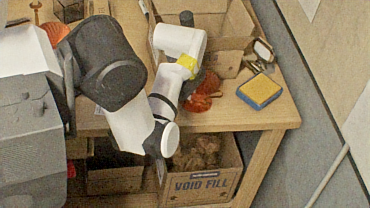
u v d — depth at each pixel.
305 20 1.456
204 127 1.409
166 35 1.146
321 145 1.379
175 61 1.198
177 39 1.140
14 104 0.680
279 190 1.677
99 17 0.851
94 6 1.670
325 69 1.347
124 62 0.770
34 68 0.739
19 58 0.752
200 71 1.254
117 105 0.829
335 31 1.286
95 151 2.010
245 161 2.013
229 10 1.566
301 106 1.500
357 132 0.934
